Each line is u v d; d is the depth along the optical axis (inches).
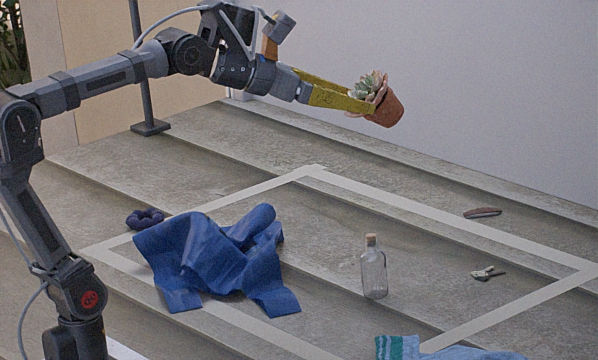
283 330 102.04
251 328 102.68
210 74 98.77
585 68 111.04
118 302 107.95
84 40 168.22
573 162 114.58
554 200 116.38
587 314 100.12
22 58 254.05
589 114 112.02
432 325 100.75
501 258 108.51
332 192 121.62
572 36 111.10
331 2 130.27
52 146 180.73
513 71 116.54
